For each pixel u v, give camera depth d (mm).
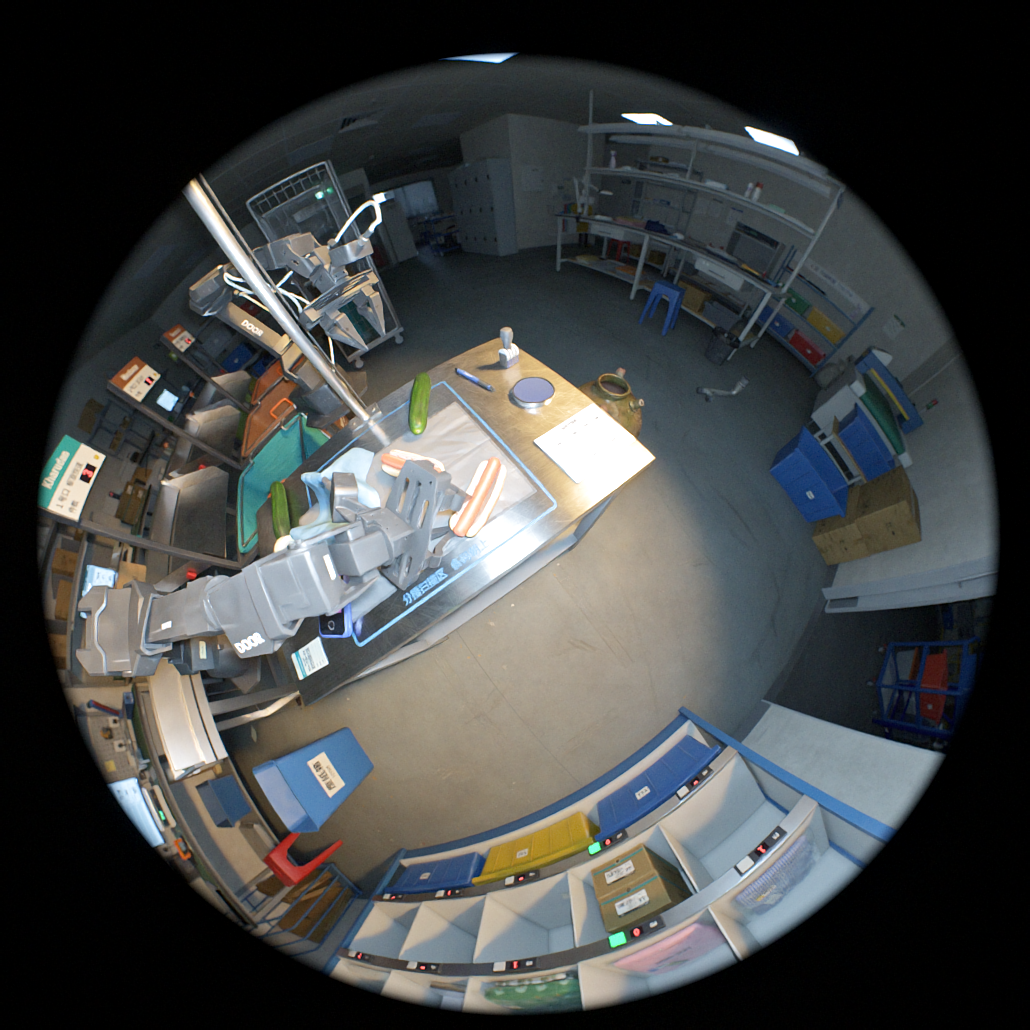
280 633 100
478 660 960
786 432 1226
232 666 237
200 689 271
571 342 1544
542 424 387
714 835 292
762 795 311
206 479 533
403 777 778
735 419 1265
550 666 935
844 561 747
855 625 714
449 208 3508
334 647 298
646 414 1286
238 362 1390
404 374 1554
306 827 314
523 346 1549
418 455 351
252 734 786
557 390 411
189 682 246
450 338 1669
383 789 746
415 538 218
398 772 787
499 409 403
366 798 717
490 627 1000
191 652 171
